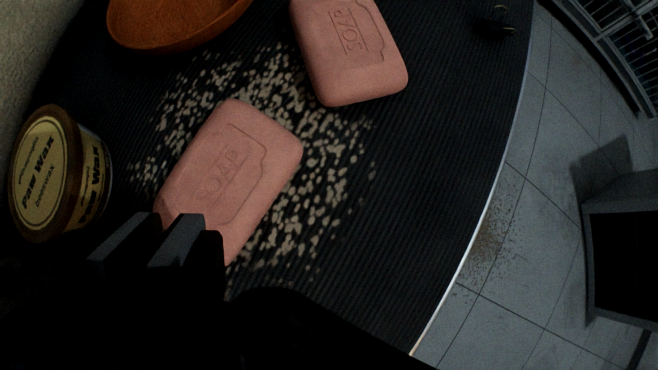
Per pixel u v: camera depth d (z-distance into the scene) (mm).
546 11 922
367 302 201
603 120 906
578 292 853
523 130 869
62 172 138
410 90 210
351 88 182
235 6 154
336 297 200
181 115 202
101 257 52
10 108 138
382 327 200
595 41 800
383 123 208
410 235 204
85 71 199
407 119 209
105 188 184
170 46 153
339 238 202
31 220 134
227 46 206
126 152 198
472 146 210
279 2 210
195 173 173
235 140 175
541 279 845
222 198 172
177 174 173
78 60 199
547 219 857
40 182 136
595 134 896
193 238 75
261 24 208
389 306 201
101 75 200
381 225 204
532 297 840
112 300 53
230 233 173
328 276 201
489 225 843
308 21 183
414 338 201
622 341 861
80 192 151
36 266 187
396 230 204
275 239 200
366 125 207
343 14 182
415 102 210
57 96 197
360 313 200
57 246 190
